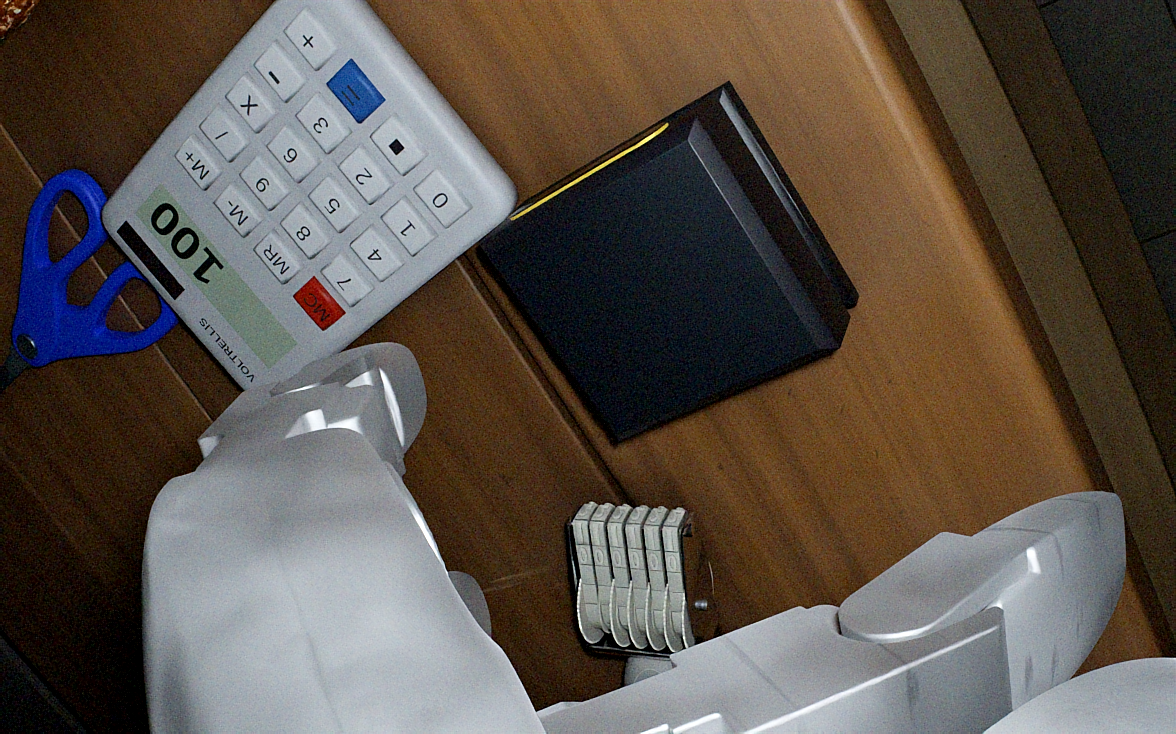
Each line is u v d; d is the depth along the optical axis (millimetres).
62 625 578
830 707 114
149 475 474
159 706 100
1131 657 367
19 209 409
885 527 368
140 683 583
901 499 360
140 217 366
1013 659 133
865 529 371
